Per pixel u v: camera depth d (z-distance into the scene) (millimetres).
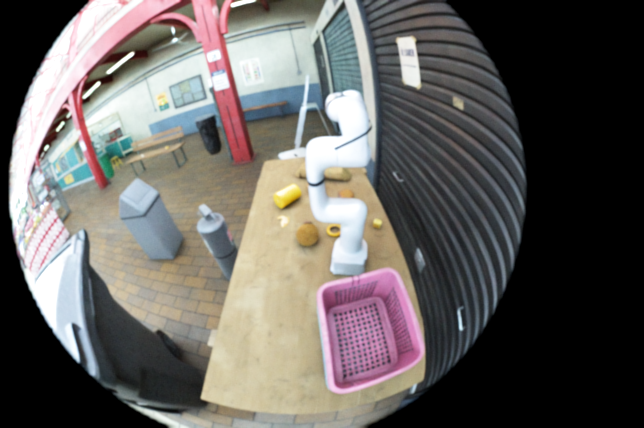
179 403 415
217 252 1369
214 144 3576
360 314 467
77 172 6297
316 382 351
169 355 757
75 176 6482
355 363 337
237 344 512
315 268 725
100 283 631
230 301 667
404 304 335
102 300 542
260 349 488
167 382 470
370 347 364
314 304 597
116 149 7249
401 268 604
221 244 1342
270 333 535
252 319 591
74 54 2389
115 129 6898
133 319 730
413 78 777
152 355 579
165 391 409
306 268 735
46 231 1997
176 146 4089
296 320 560
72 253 511
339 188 1124
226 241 1365
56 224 2375
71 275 390
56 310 176
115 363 265
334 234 833
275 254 829
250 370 423
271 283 710
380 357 307
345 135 449
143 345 589
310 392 322
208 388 357
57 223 2409
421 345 214
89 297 402
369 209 922
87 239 683
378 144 1602
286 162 1546
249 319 592
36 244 1528
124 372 262
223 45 2612
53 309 167
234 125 3247
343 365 361
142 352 520
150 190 1784
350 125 427
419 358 187
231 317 607
